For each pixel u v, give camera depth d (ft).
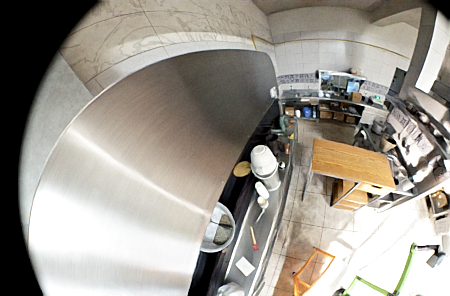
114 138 0.211
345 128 7.788
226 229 2.250
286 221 5.447
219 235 2.196
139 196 0.439
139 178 0.433
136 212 0.412
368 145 4.350
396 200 2.470
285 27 2.580
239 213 2.888
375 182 2.170
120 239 0.258
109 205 0.220
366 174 2.386
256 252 2.344
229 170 1.512
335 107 7.230
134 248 0.346
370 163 2.493
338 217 4.712
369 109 4.922
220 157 1.281
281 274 4.070
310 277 3.623
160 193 0.614
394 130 2.556
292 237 4.939
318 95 6.673
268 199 3.003
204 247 1.873
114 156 0.237
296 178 6.567
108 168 0.209
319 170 2.926
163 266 0.555
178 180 0.777
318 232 4.686
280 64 5.772
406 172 1.933
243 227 2.754
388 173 2.097
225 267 2.182
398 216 3.168
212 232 2.236
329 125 8.445
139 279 0.290
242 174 3.225
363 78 3.562
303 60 4.878
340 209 4.875
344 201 4.295
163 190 0.640
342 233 4.237
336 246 4.025
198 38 0.805
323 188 5.763
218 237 2.176
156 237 0.555
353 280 1.317
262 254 2.287
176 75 0.422
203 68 0.600
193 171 0.929
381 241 3.110
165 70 0.319
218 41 1.257
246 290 1.836
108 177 0.214
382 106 4.103
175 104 0.549
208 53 0.534
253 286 1.892
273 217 2.712
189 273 0.843
